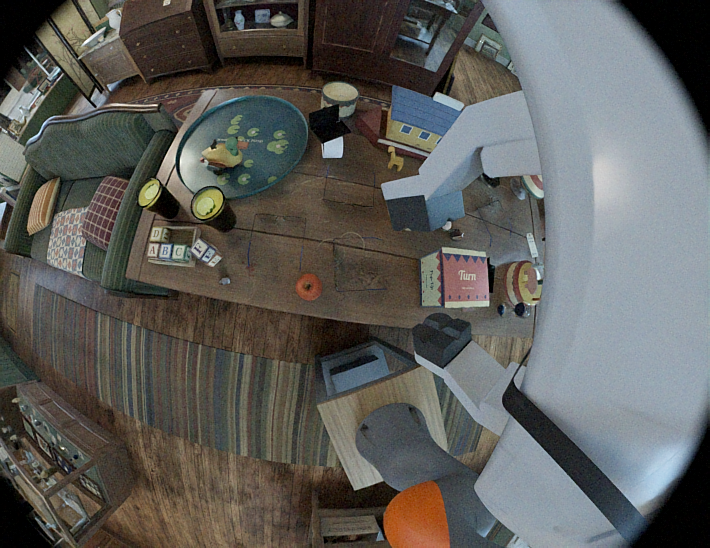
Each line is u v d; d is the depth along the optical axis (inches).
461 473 12.09
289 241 22.10
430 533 7.05
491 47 76.06
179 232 20.33
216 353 46.53
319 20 35.70
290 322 50.04
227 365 46.57
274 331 49.30
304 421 47.36
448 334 2.89
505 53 76.83
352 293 22.35
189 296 47.25
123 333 42.63
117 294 22.70
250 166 22.29
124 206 22.51
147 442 39.31
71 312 39.09
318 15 33.97
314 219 22.72
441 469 13.71
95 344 40.12
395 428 19.99
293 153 23.13
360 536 36.63
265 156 22.66
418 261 23.62
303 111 24.28
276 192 22.52
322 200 23.08
